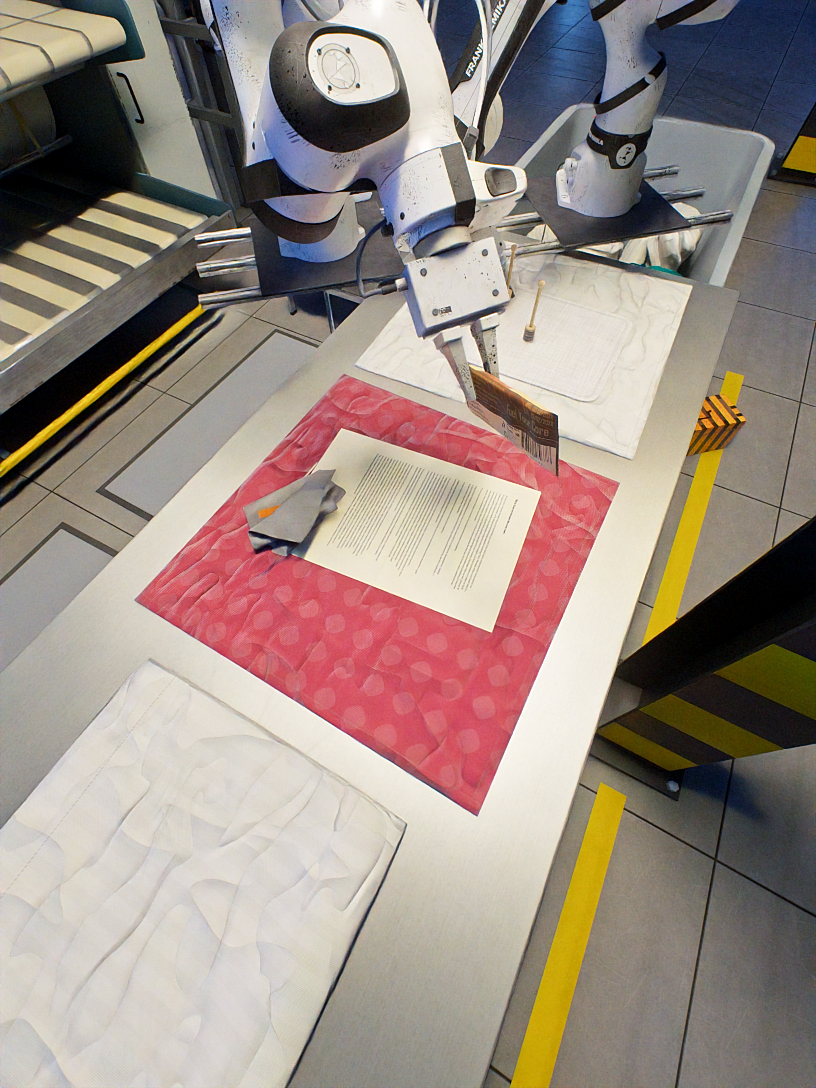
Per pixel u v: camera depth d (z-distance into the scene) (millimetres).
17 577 1606
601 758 1295
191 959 440
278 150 400
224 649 593
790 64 3872
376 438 769
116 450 1899
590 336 885
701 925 1128
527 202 1491
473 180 431
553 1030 1041
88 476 1833
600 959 1099
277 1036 400
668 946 1110
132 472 1829
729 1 784
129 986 431
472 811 501
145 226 1992
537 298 812
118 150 2084
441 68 417
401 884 472
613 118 931
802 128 2884
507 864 480
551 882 1172
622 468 733
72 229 1985
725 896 1155
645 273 993
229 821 494
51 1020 421
